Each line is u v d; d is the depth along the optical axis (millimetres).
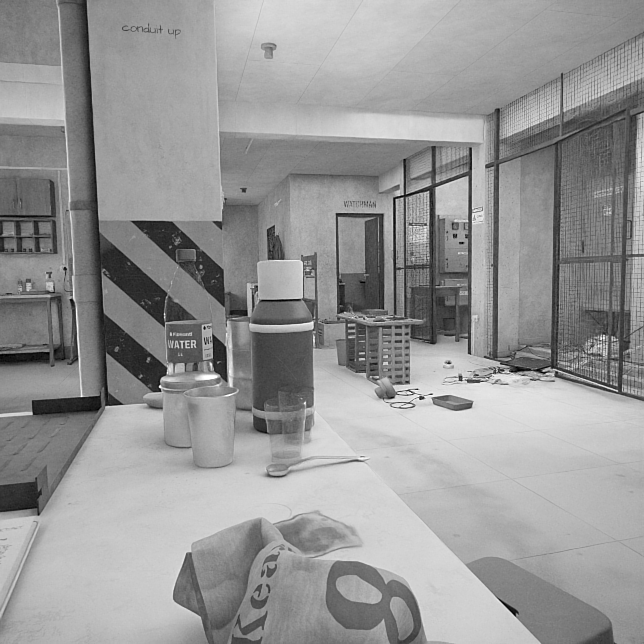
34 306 6668
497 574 971
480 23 3786
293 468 696
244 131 5394
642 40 4058
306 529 529
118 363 2068
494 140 5825
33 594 428
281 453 756
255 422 868
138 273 2059
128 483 656
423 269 7702
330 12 3585
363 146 7377
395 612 268
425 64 4512
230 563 342
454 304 8407
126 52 1988
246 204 13128
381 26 3802
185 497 611
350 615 260
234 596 331
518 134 5683
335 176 9428
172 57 2027
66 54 2025
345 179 9475
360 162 8434
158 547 499
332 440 811
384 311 5520
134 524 547
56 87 4818
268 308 838
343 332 7598
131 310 2064
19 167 6494
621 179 5736
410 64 4506
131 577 450
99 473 692
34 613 404
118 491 632
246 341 985
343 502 590
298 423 848
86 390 2135
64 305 6749
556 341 4975
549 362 5269
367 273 10538
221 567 340
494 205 5875
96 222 2107
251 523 359
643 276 4939
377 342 5103
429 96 5335
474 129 5986
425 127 5847
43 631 383
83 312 2107
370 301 10402
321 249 9472
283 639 259
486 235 6102
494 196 5868
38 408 987
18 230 6463
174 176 2063
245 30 3824
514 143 6094
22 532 507
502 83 5005
